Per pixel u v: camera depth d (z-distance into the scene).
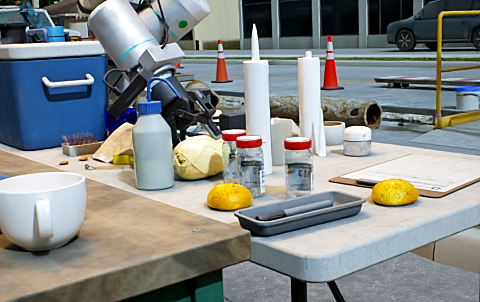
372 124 6.794
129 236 0.743
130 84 1.244
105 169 1.430
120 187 1.253
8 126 1.773
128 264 0.653
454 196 1.082
